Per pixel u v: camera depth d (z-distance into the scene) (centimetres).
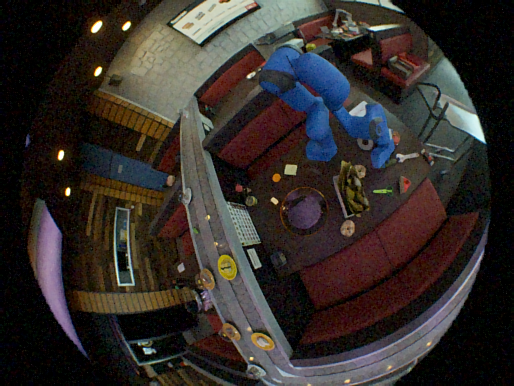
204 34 101.1
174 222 165.4
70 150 64.7
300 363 29.2
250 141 119.1
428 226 43.3
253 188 111.0
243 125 105.6
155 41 74.8
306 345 41.8
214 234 82.1
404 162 48.9
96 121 101.2
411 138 44.5
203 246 86.6
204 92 198.5
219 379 34.1
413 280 28.4
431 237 39.0
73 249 74.5
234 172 137.6
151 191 311.3
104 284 105.2
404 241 56.6
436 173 57.3
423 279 21.3
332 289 81.5
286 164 98.2
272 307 61.6
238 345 53.5
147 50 82.0
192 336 223.3
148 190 304.0
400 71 45.5
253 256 79.9
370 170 63.5
